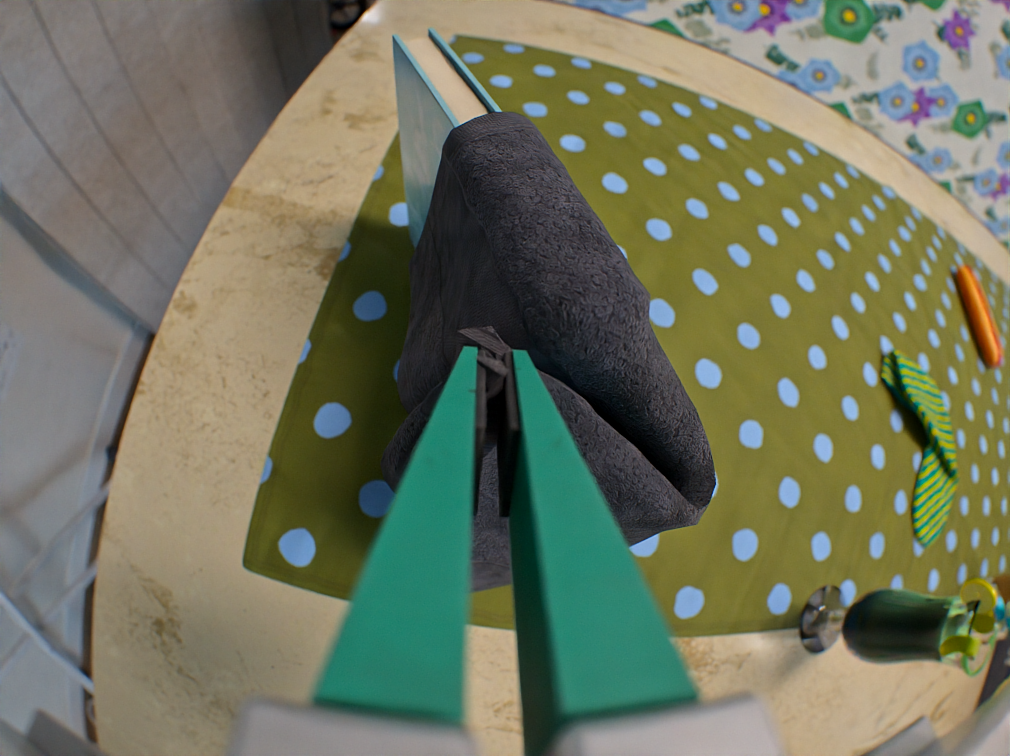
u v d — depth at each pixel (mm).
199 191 783
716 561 235
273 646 190
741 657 214
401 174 303
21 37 186
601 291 103
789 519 248
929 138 415
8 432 481
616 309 103
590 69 384
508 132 117
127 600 180
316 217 284
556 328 104
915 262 366
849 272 336
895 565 242
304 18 800
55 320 602
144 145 567
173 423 224
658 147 349
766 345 291
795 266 324
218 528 208
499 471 94
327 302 262
